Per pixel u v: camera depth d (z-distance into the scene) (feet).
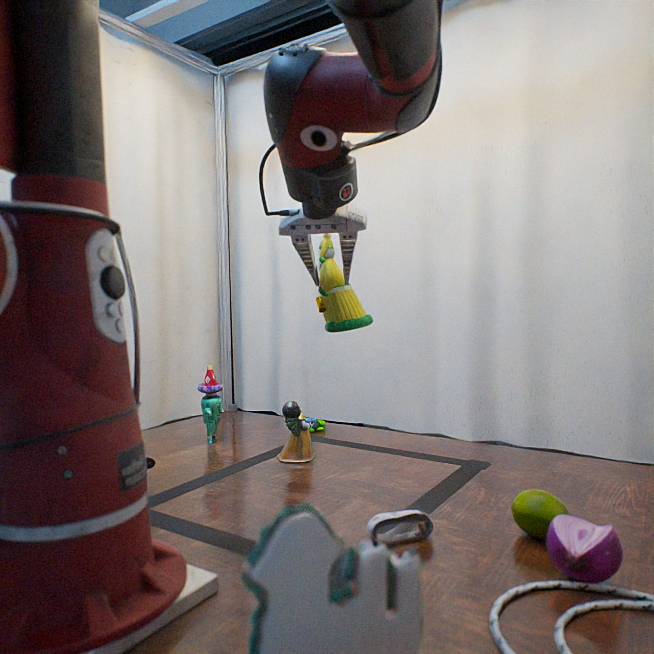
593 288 3.300
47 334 1.575
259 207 4.742
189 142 4.658
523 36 3.454
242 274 4.818
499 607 1.696
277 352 4.672
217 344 4.915
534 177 3.470
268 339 4.799
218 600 1.787
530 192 3.480
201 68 4.616
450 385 3.830
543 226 3.473
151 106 4.256
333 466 3.191
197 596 1.762
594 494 2.698
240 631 1.620
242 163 4.761
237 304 4.920
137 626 1.538
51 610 1.513
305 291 4.505
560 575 1.921
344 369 4.324
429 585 1.859
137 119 4.173
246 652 1.525
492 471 3.063
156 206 4.296
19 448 1.527
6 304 1.550
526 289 3.514
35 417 1.536
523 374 3.547
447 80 3.775
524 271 3.514
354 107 1.981
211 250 4.858
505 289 3.613
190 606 1.738
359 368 4.288
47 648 1.424
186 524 2.396
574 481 2.888
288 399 4.612
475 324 3.689
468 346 3.708
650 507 2.532
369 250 4.188
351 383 4.312
